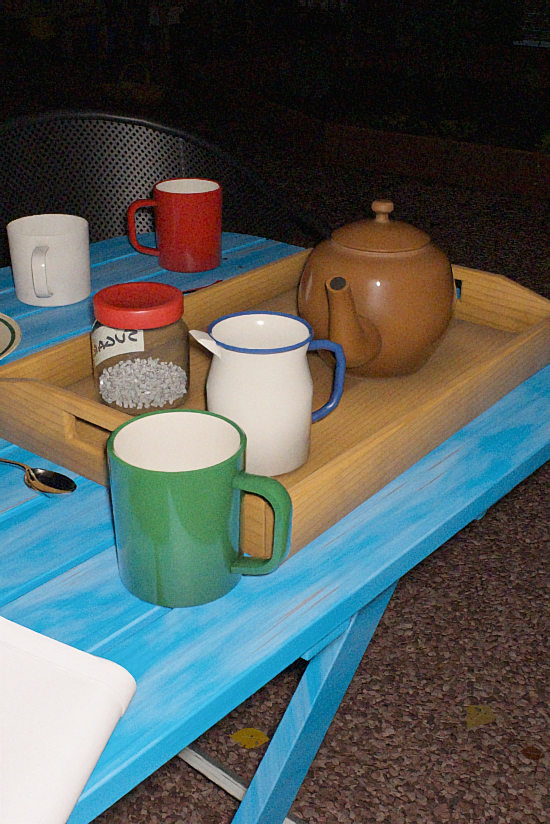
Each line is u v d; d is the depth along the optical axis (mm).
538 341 872
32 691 411
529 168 4394
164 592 567
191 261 1128
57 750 392
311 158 5138
